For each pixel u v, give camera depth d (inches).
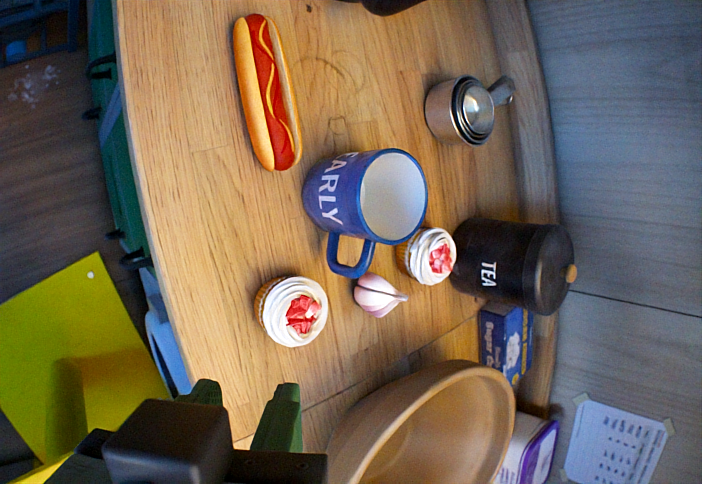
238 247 15.19
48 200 39.41
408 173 15.12
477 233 20.06
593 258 21.43
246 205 15.17
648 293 18.44
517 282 17.61
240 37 13.13
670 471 17.03
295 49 15.39
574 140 20.59
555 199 22.26
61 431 26.85
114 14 12.09
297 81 15.63
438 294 21.26
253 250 15.52
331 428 18.54
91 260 42.49
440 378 14.84
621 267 19.82
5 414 36.85
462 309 22.55
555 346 24.76
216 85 13.95
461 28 20.41
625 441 20.51
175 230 13.86
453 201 21.09
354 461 13.28
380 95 17.84
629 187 18.29
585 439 23.59
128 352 45.77
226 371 15.43
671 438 17.21
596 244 21.05
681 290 16.42
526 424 24.21
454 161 20.85
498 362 22.80
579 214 21.64
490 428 19.47
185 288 14.27
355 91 17.11
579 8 17.15
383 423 13.73
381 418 13.96
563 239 17.46
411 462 20.67
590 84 18.50
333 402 18.40
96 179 42.29
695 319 15.72
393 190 16.20
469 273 20.02
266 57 13.52
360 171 13.29
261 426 6.77
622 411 20.71
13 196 36.93
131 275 45.81
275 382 16.65
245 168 14.97
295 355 17.02
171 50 12.85
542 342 25.26
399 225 15.42
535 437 22.68
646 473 18.79
